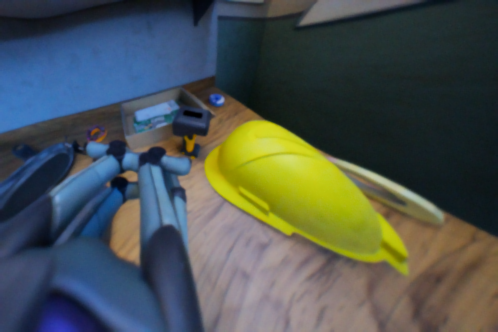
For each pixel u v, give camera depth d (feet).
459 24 1.555
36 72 1.360
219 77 2.662
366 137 1.959
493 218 1.805
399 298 0.701
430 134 1.749
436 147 1.764
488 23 1.519
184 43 1.993
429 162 1.821
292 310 0.631
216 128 1.592
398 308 0.687
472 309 0.729
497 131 1.619
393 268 0.745
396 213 0.880
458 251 0.827
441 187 1.857
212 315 0.609
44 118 1.640
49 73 1.437
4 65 1.231
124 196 0.267
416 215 0.850
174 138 1.560
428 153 1.799
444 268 0.781
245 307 0.620
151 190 0.169
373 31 1.720
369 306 0.673
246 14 2.239
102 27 1.494
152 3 1.577
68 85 1.615
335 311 0.649
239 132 0.935
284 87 2.480
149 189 0.172
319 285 0.672
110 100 1.956
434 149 1.774
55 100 1.611
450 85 1.624
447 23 1.571
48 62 1.379
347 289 0.683
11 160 1.382
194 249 0.686
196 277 0.645
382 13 1.686
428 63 1.634
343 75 1.885
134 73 1.916
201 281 0.641
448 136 1.713
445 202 1.890
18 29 1.145
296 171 0.635
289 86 2.384
